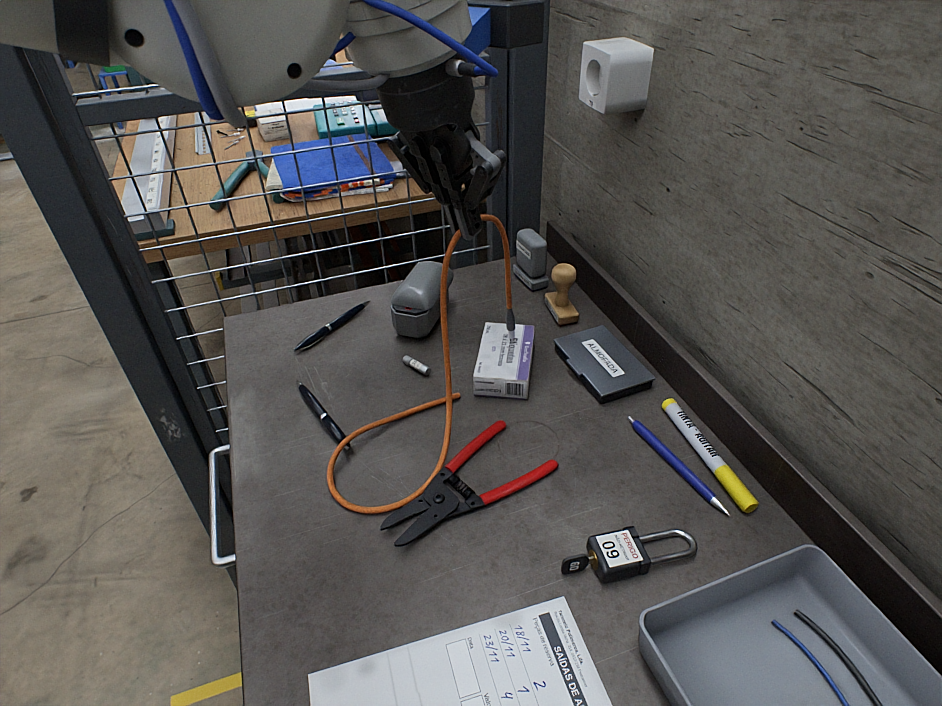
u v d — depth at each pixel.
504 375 0.676
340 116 1.406
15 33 0.223
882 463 0.511
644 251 0.780
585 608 0.496
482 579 0.518
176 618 1.457
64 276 2.713
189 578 1.538
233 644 1.404
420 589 0.513
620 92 0.685
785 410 0.605
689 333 0.729
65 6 0.201
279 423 0.670
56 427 1.972
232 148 1.391
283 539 0.554
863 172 0.466
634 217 0.784
